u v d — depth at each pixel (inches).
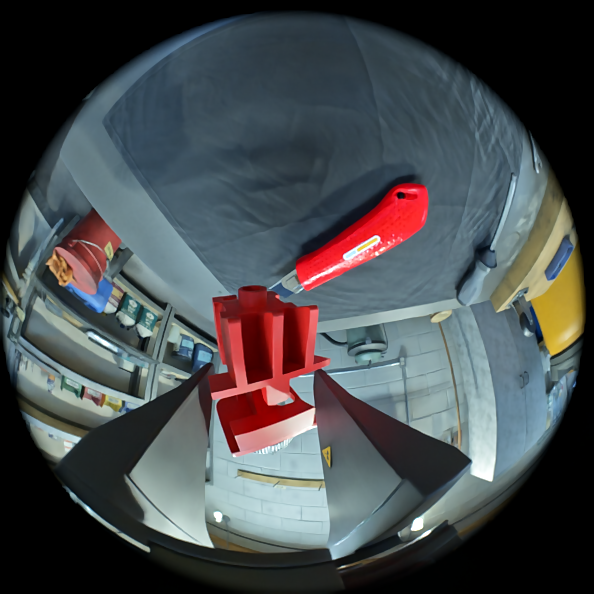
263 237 6.12
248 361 2.86
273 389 2.54
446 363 51.56
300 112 2.68
